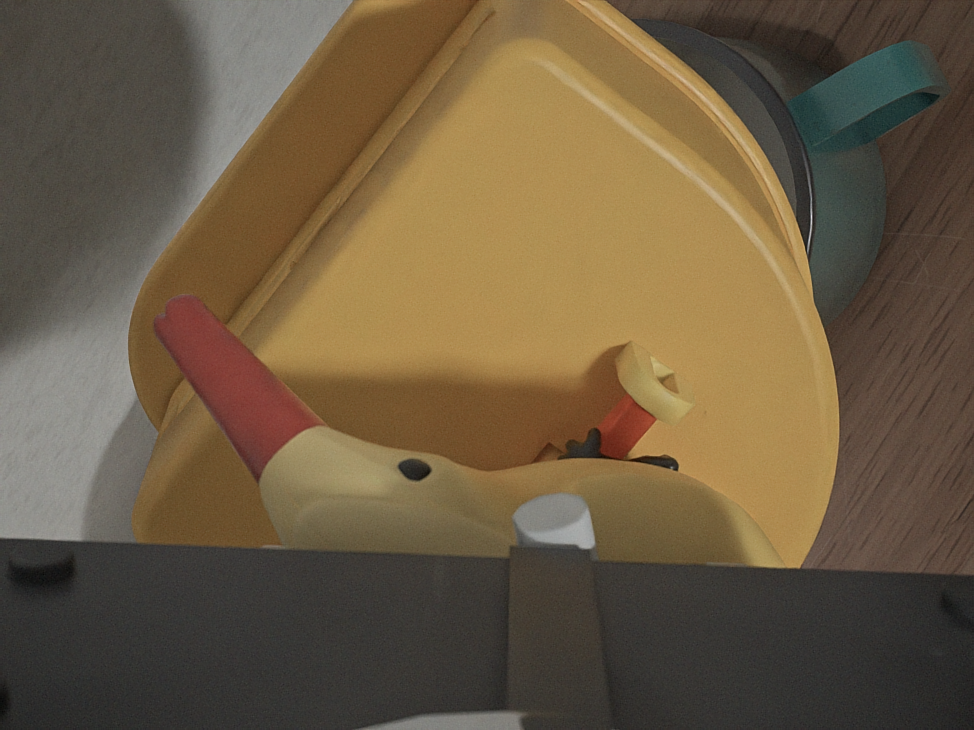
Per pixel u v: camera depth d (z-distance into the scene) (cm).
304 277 28.0
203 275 31.6
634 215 27.0
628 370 27.0
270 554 19.7
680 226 27.0
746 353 27.7
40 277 52.6
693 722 16.8
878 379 55.5
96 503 62.9
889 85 47.9
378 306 27.4
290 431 22.6
